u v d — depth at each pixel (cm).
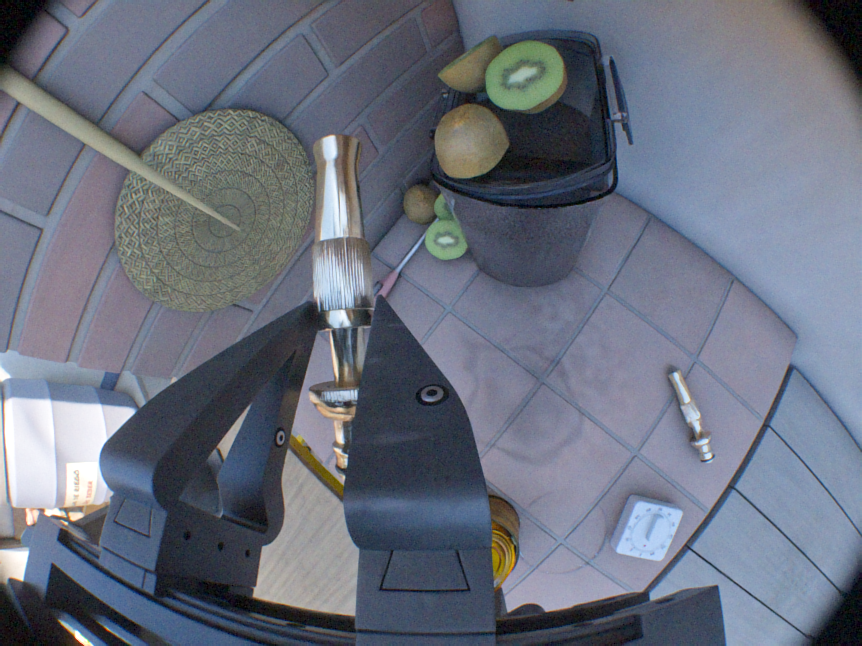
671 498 30.2
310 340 10.6
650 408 33.6
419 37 28.3
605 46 21.9
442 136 19.7
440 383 5.9
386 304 9.6
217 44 15.6
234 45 16.7
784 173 17.1
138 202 17.9
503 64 18.3
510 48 17.6
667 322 34.9
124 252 18.9
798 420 29.7
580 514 33.2
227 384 6.5
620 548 28.6
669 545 28.7
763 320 30.5
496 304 41.4
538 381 38.3
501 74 18.6
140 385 108.5
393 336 7.8
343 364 10.4
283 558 45.2
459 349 41.5
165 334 27.7
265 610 5.2
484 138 19.0
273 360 8.4
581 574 31.1
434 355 42.2
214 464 51.6
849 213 12.5
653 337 35.1
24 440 49.0
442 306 43.4
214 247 26.1
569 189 19.1
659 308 35.6
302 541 45.0
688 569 30.8
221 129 19.9
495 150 19.9
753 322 31.0
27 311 13.8
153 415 5.4
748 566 27.0
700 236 33.9
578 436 35.4
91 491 71.1
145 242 20.1
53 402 65.5
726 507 31.4
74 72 8.8
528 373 38.6
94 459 73.7
